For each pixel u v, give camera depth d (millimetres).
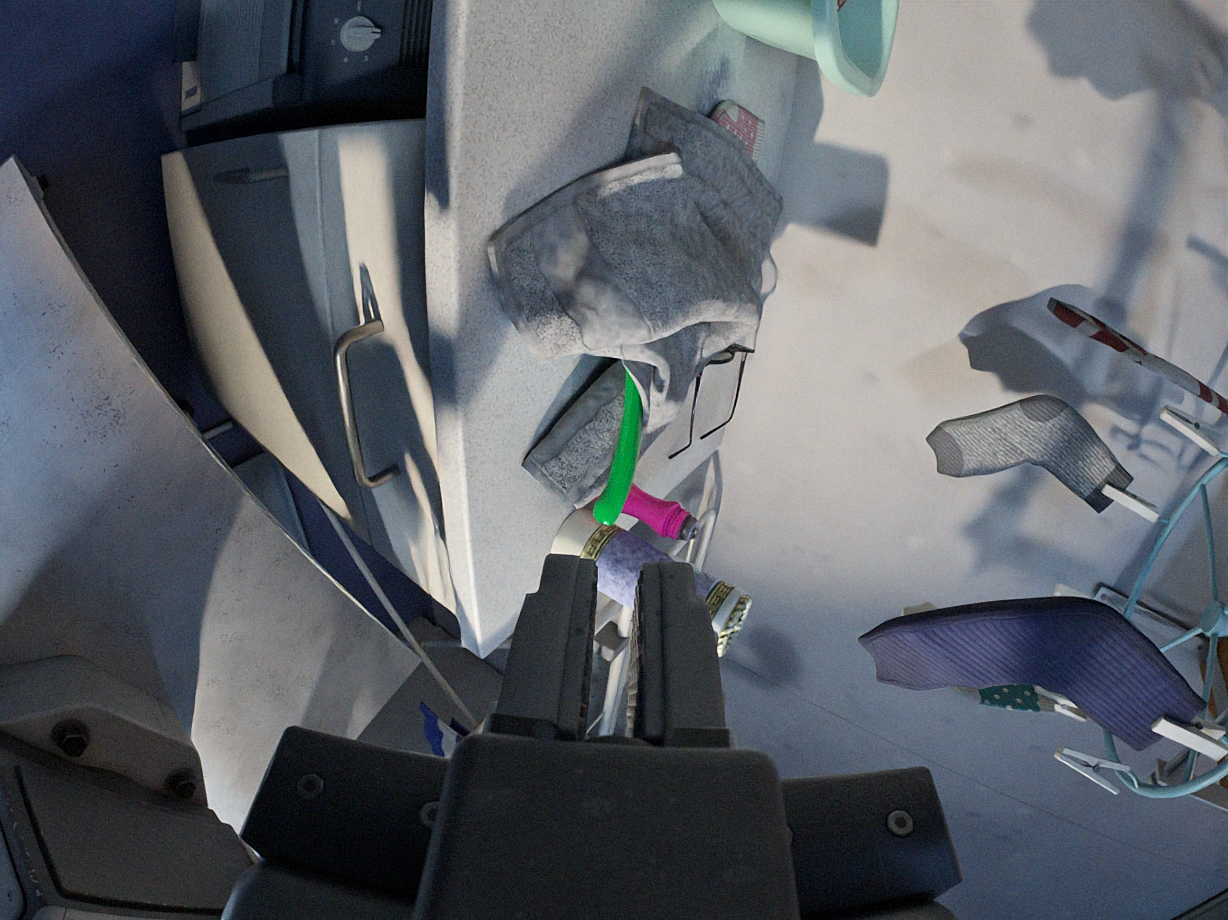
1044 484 557
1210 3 186
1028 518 585
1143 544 492
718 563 927
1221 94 237
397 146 283
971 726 751
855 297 614
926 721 803
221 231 496
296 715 393
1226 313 338
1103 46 307
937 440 512
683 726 78
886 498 700
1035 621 217
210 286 582
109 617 227
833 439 712
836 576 799
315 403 493
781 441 760
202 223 529
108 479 210
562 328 332
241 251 477
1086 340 465
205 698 305
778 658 941
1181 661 486
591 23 259
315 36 402
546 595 102
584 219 326
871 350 630
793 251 633
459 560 400
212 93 505
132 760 216
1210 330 359
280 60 392
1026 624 221
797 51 387
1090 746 619
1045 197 430
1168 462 442
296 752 61
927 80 446
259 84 427
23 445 161
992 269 502
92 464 200
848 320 632
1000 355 536
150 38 486
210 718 312
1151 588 498
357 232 340
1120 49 295
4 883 77
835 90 509
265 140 369
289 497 1136
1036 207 442
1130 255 395
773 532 834
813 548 803
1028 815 736
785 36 336
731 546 895
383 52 475
